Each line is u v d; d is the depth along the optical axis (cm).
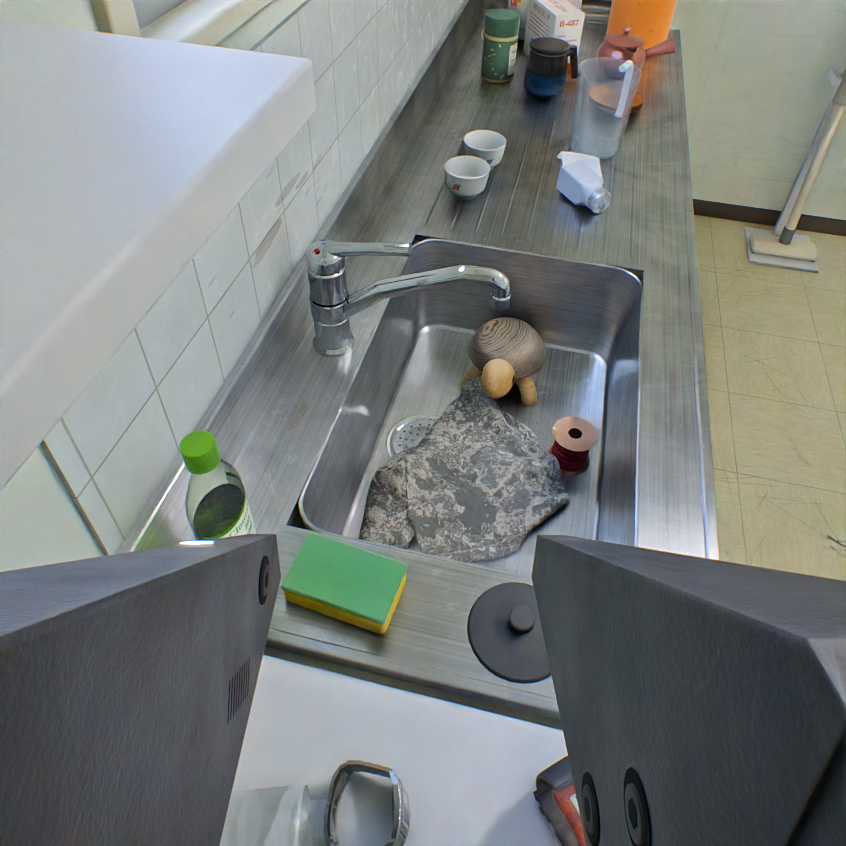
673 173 128.7
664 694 6.5
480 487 94.6
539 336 109.1
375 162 112.6
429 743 49.4
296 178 84.0
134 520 61.2
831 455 187.7
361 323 95.5
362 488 96.3
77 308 13.5
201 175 17.2
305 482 76.3
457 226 113.6
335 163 97.1
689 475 78.6
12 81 20.7
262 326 80.8
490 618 64.9
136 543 60.1
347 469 89.9
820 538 168.8
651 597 6.8
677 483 77.7
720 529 169.7
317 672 52.7
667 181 126.5
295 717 50.3
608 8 186.7
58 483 51.0
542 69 146.2
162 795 6.9
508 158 130.8
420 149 132.2
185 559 8.3
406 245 78.5
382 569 65.4
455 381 111.9
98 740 5.4
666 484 77.6
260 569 11.4
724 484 179.5
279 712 50.5
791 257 250.8
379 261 106.0
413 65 130.7
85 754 5.2
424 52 137.5
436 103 147.2
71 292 13.7
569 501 95.0
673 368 91.1
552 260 108.6
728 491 178.0
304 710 50.7
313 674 52.6
